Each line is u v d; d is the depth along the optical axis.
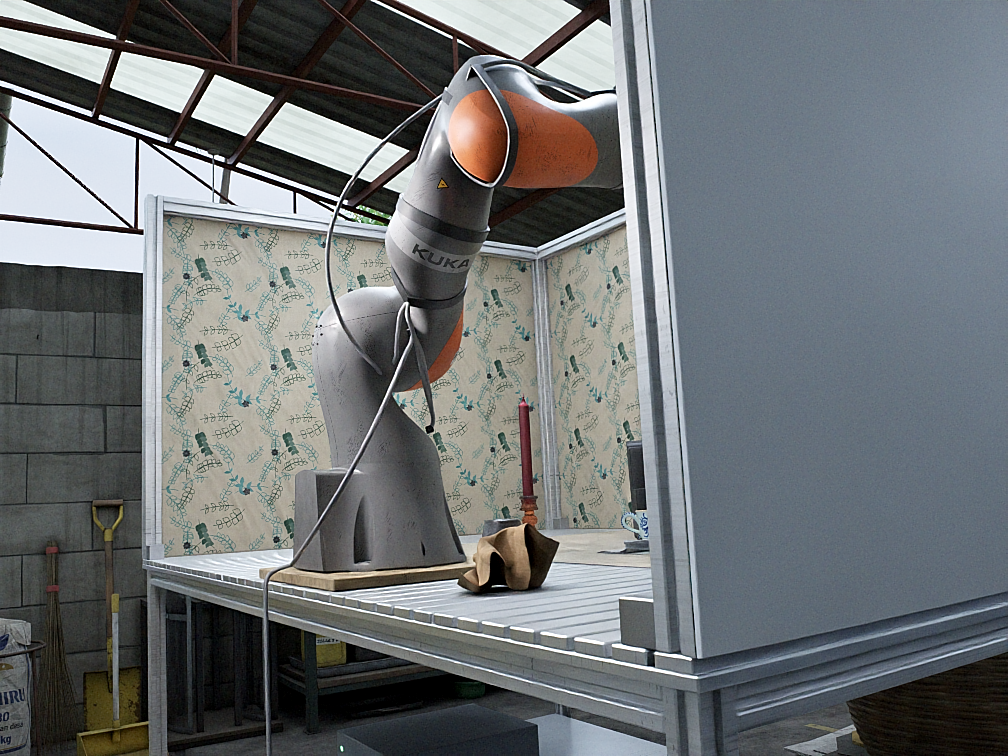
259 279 2.414
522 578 1.037
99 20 5.654
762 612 0.605
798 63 0.723
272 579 1.335
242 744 3.369
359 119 6.508
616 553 1.548
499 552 1.058
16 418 3.573
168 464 2.211
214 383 2.305
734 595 0.592
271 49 5.736
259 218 2.398
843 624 0.653
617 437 2.606
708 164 0.640
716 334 0.618
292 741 3.386
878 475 0.703
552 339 2.899
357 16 5.288
